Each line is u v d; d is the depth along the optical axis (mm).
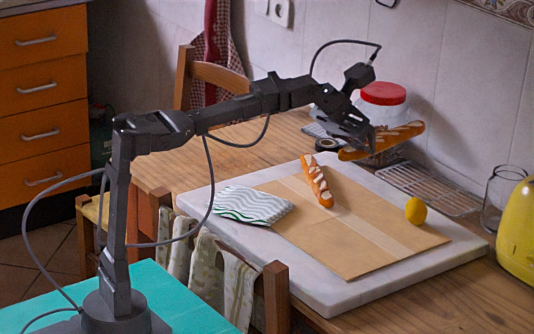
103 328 1823
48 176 3545
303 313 1957
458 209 2294
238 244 2083
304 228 2125
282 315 1982
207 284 2094
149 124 1691
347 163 2407
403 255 2046
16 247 3575
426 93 2391
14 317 1956
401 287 1995
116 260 1786
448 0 2237
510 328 1899
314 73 2722
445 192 2363
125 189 1719
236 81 2831
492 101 2225
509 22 2113
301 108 2755
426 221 2179
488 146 2277
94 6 3664
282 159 2480
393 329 1884
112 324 1816
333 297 1915
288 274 1933
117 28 3569
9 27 3152
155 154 2481
